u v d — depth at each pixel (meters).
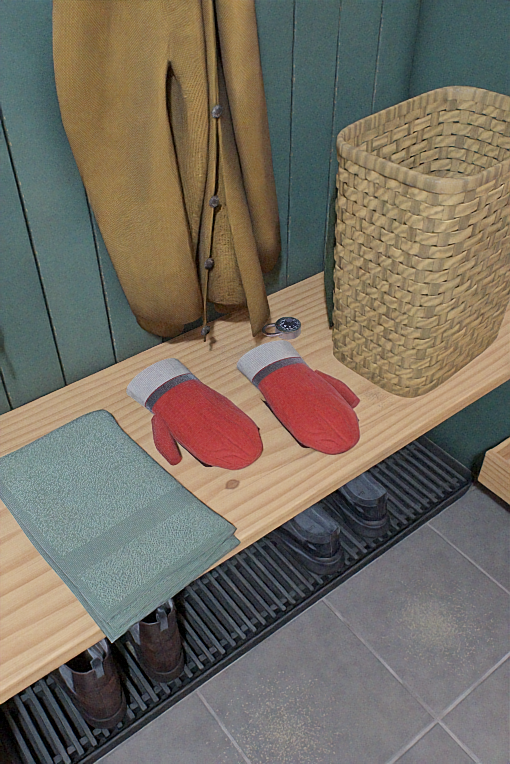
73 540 0.961
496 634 1.378
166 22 0.853
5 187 0.978
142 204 0.982
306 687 1.301
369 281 1.111
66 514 0.996
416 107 1.155
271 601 1.429
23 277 1.069
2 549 0.978
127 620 0.881
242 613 1.374
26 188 0.997
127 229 1.022
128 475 1.049
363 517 1.484
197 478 1.072
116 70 0.914
